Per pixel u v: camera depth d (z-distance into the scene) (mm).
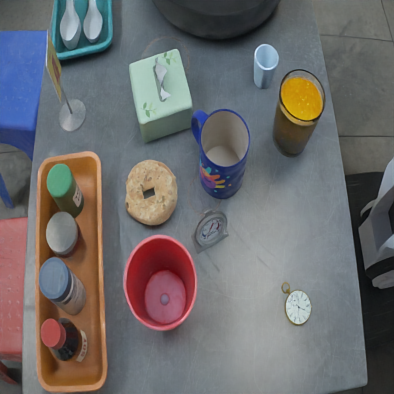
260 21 779
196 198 716
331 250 690
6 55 1126
